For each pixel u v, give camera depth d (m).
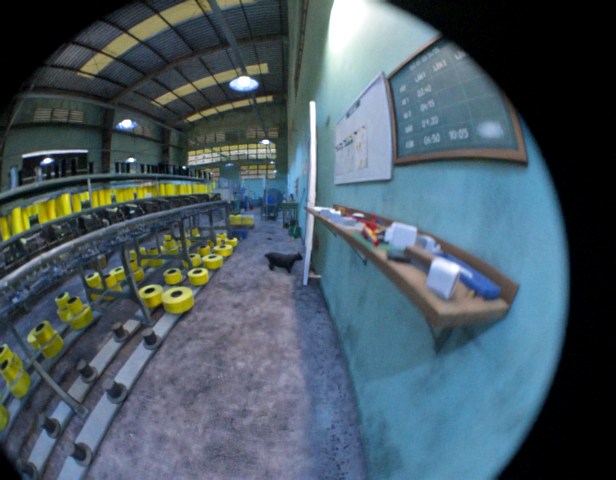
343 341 1.243
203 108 9.683
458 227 0.297
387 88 0.362
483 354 0.184
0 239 0.745
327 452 0.613
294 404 0.903
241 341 1.389
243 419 0.823
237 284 2.242
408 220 0.546
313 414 0.832
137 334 1.387
